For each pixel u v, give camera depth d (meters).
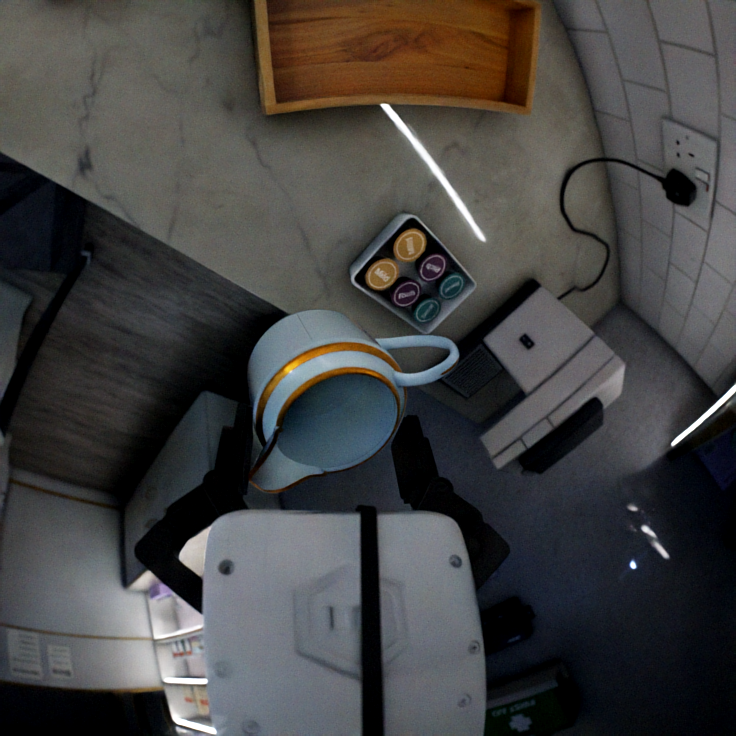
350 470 1.251
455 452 1.010
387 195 0.380
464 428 1.020
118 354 1.308
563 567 0.673
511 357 0.556
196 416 1.496
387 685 0.071
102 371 1.326
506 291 0.585
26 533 1.246
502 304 0.607
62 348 1.147
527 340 0.541
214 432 1.427
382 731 0.055
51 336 1.084
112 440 1.647
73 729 1.510
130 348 1.317
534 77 0.258
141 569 1.478
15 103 0.133
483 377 0.714
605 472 0.699
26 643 0.778
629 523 0.607
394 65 0.255
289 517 0.110
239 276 0.388
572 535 0.694
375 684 0.067
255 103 0.254
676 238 0.395
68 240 0.732
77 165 0.217
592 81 0.296
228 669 0.067
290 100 0.250
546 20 0.234
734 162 0.179
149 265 1.111
